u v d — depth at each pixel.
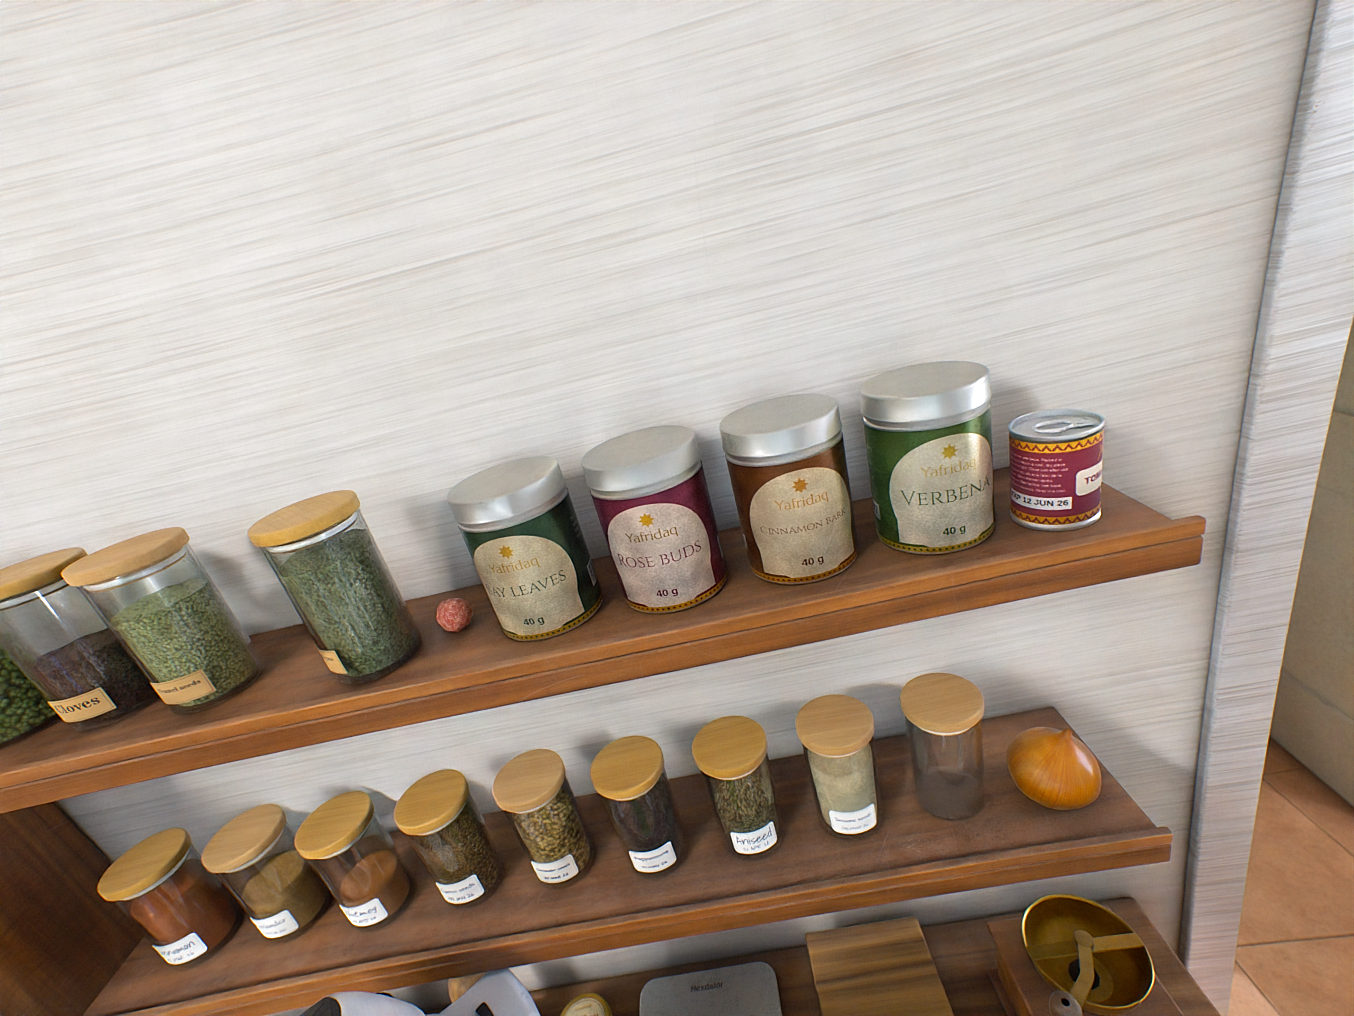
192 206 0.460
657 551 0.440
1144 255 0.482
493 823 0.694
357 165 0.450
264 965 0.608
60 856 0.687
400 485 0.550
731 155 0.450
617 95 0.435
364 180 0.454
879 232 0.472
